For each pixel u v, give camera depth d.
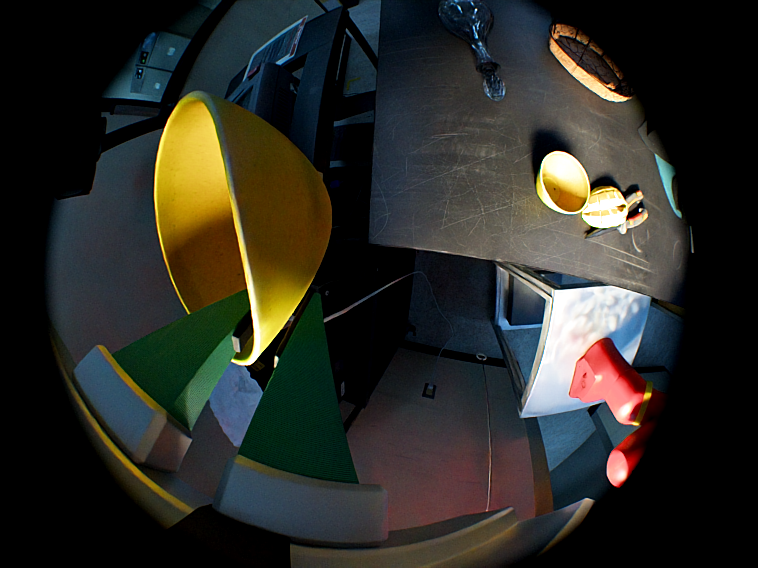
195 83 0.278
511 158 0.233
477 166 0.267
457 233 0.313
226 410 0.235
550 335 0.318
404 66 0.251
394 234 0.365
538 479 0.244
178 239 0.069
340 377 0.579
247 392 0.237
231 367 0.258
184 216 0.069
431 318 1.279
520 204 0.248
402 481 0.414
